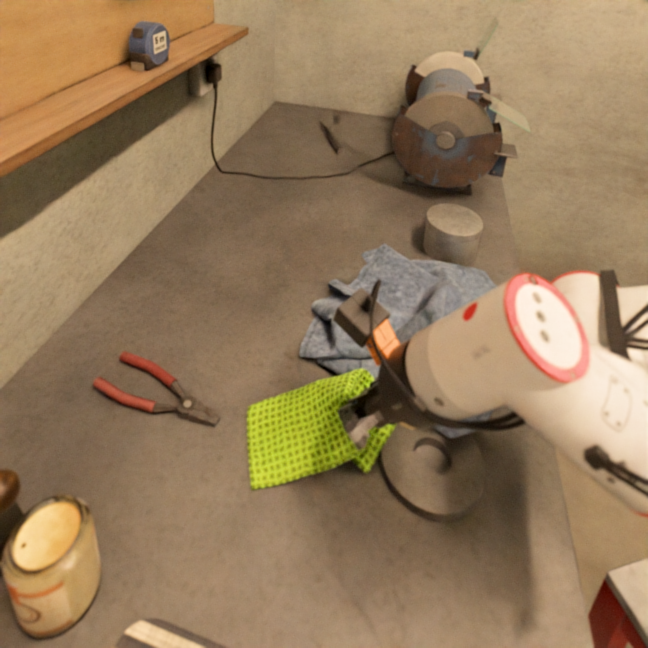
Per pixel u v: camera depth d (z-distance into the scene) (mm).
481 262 933
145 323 756
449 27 1486
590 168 1531
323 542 507
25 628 423
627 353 417
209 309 789
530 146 1552
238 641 435
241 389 662
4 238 644
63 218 749
